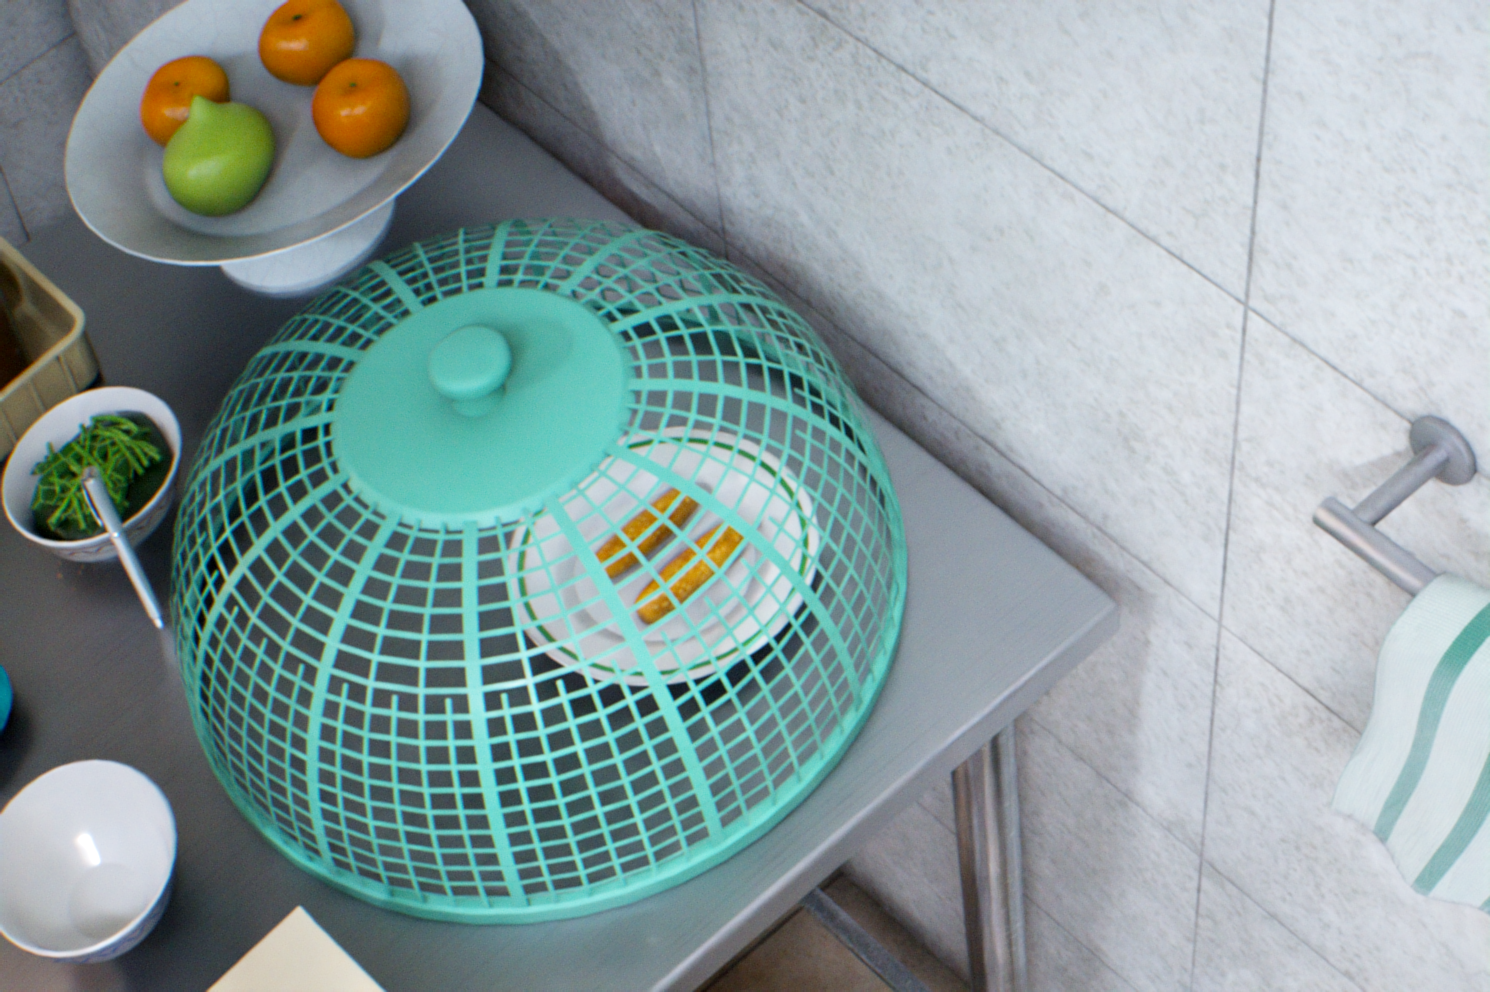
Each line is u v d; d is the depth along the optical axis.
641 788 1.247
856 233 1.324
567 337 1.184
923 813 1.837
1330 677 1.278
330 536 1.315
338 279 1.415
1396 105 0.947
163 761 1.232
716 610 1.154
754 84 1.295
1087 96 1.088
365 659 1.275
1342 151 0.990
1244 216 1.067
